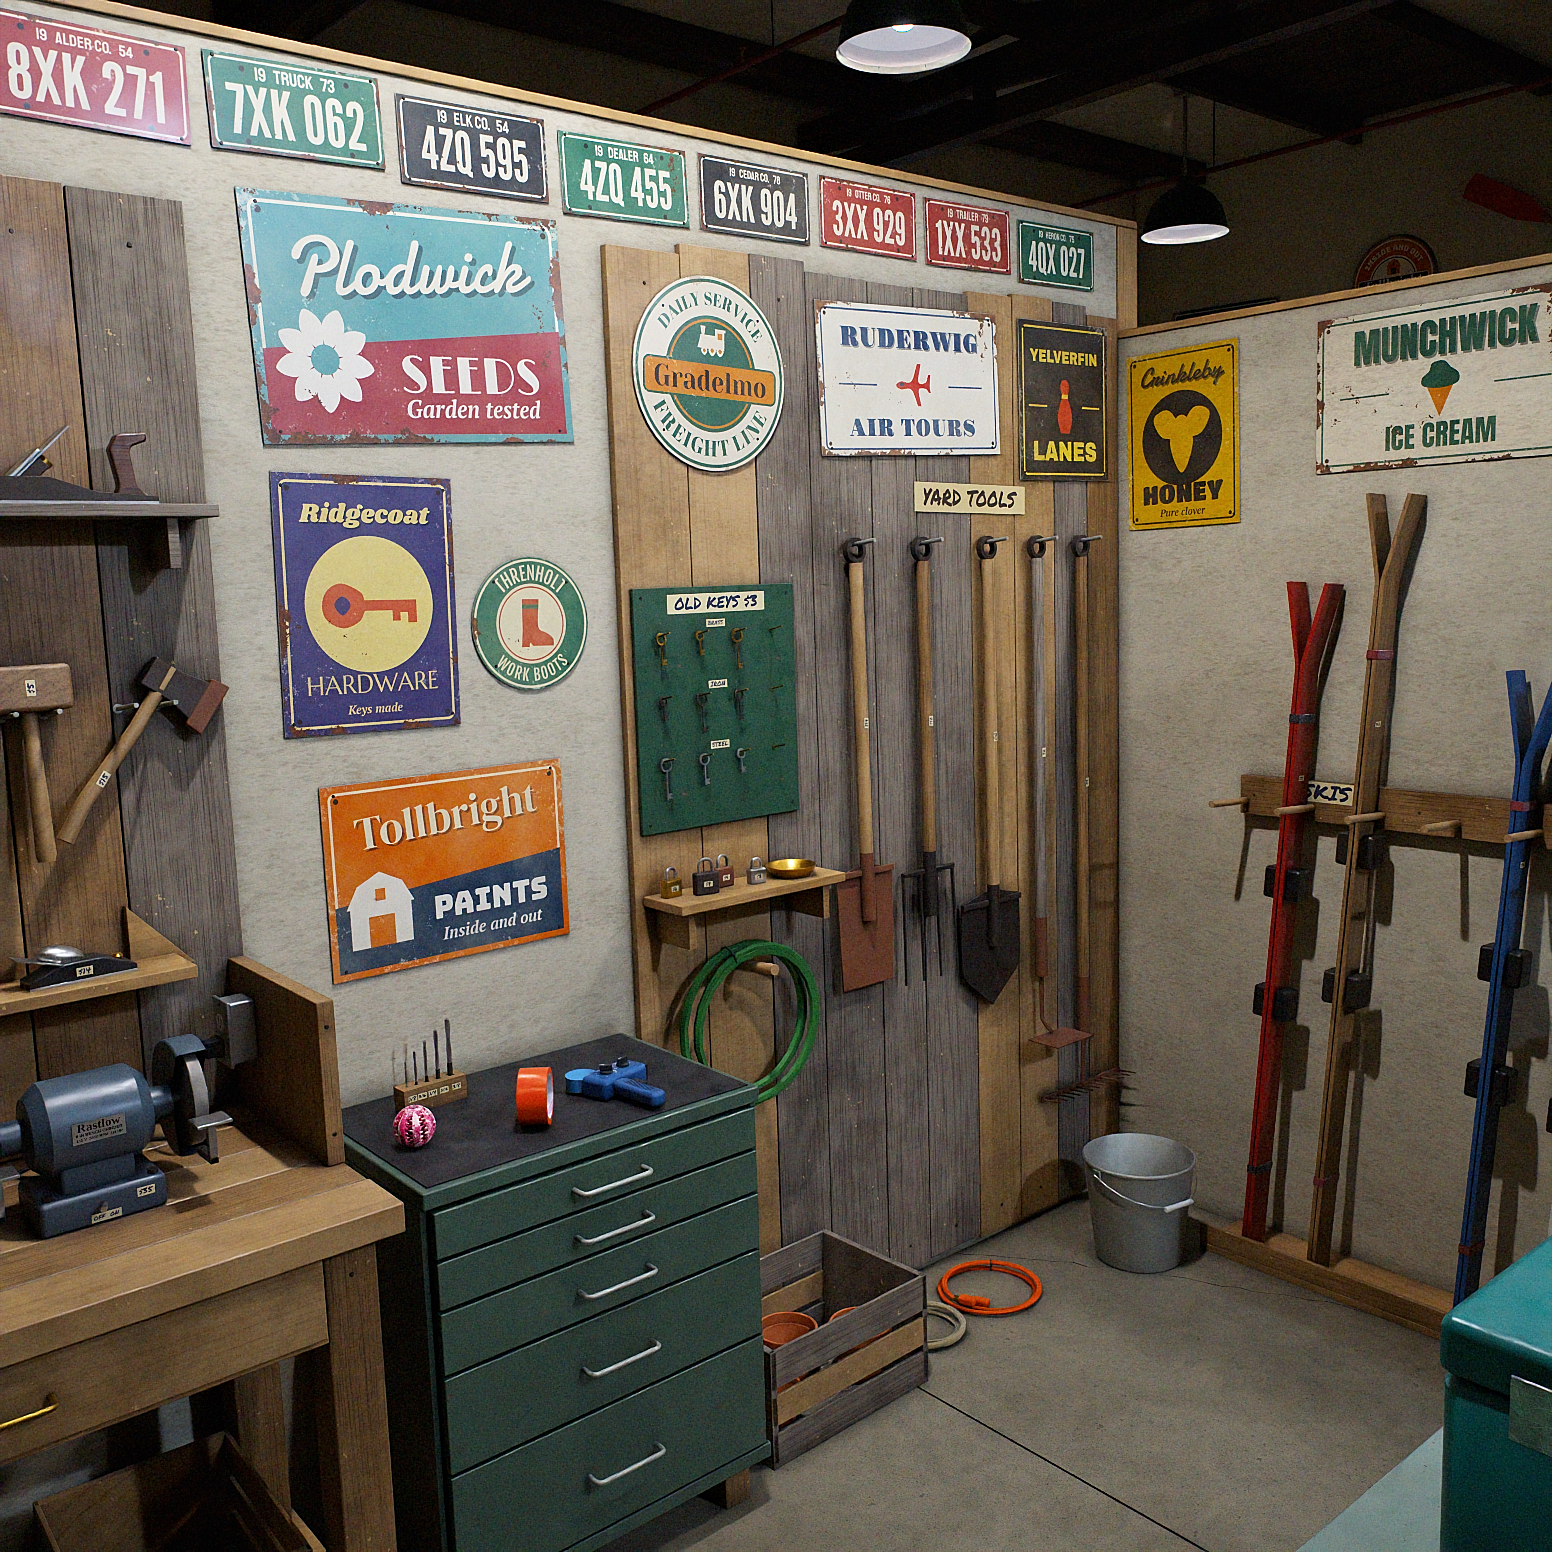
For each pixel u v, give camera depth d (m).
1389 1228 3.571
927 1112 3.643
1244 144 10.111
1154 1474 2.841
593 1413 2.491
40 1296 1.837
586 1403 2.477
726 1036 3.200
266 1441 2.479
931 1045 3.634
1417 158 9.520
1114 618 3.978
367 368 2.566
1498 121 9.112
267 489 2.473
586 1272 2.456
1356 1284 3.434
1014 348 3.631
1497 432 3.169
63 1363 1.817
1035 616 3.716
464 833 2.761
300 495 2.506
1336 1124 3.529
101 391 2.272
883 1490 2.818
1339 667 3.514
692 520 3.030
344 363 2.538
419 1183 2.289
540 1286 2.398
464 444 2.703
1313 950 3.649
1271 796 3.658
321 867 2.588
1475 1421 1.306
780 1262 3.296
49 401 2.225
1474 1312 1.323
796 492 3.206
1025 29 7.574
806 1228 3.402
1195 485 3.761
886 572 3.404
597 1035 3.001
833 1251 3.361
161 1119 2.200
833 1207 3.455
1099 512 3.900
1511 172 9.086
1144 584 3.919
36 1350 1.775
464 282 2.673
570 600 2.873
